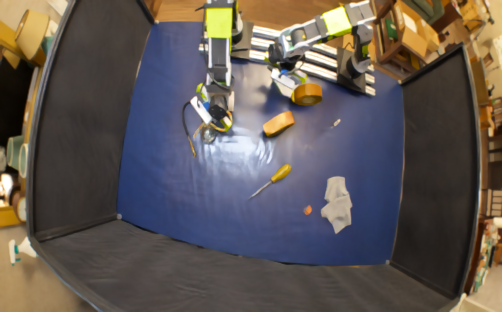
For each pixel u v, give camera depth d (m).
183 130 0.856
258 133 0.854
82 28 0.426
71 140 0.494
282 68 0.697
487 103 0.860
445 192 0.501
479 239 0.878
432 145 0.613
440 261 0.448
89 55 0.504
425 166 0.661
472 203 0.321
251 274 0.671
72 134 0.496
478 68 0.932
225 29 0.482
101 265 0.429
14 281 0.314
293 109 0.861
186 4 1.708
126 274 0.444
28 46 0.326
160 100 0.865
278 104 0.862
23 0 0.243
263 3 1.703
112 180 0.793
